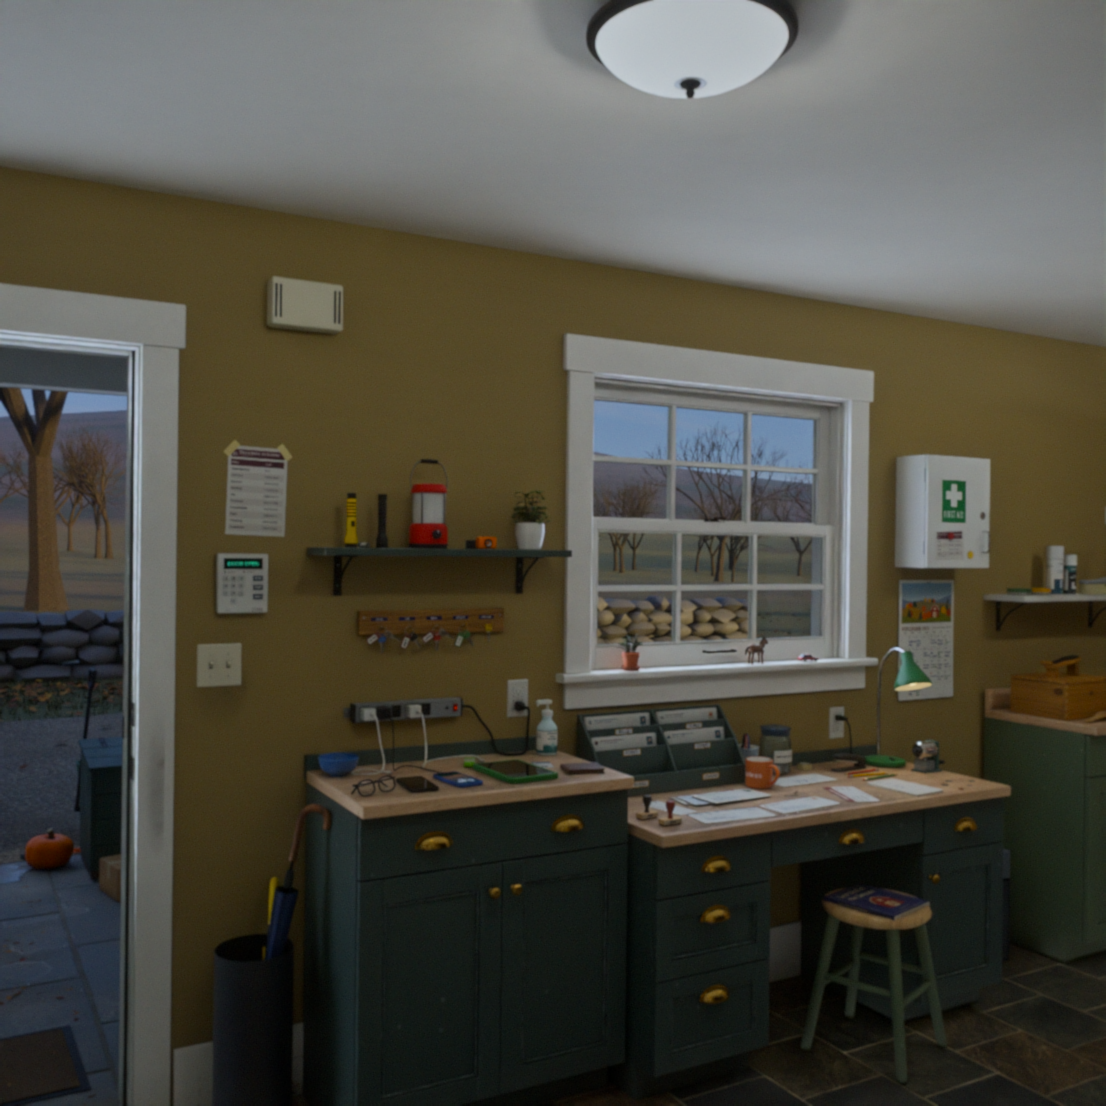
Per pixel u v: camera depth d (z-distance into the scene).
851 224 3.030
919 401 4.202
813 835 3.193
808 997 3.714
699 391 3.721
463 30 1.920
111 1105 2.933
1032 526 4.534
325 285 2.991
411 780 2.856
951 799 3.443
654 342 3.594
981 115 2.264
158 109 2.288
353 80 2.133
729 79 1.867
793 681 3.881
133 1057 2.801
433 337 3.208
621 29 1.787
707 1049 3.009
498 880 2.811
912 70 2.057
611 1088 3.071
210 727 2.904
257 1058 2.724
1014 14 1.838
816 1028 3.476
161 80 2.144
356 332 3.092
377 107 2.263
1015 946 4.227
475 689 3.285
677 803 3.275
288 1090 2.797
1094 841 3.983
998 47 1.959
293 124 2.361
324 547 2.891
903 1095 3.056
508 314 3.329
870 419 4.076
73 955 4.016
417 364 3.184
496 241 3.244
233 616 2.931
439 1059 2.743
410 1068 2.704
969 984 3.528
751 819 3.092
